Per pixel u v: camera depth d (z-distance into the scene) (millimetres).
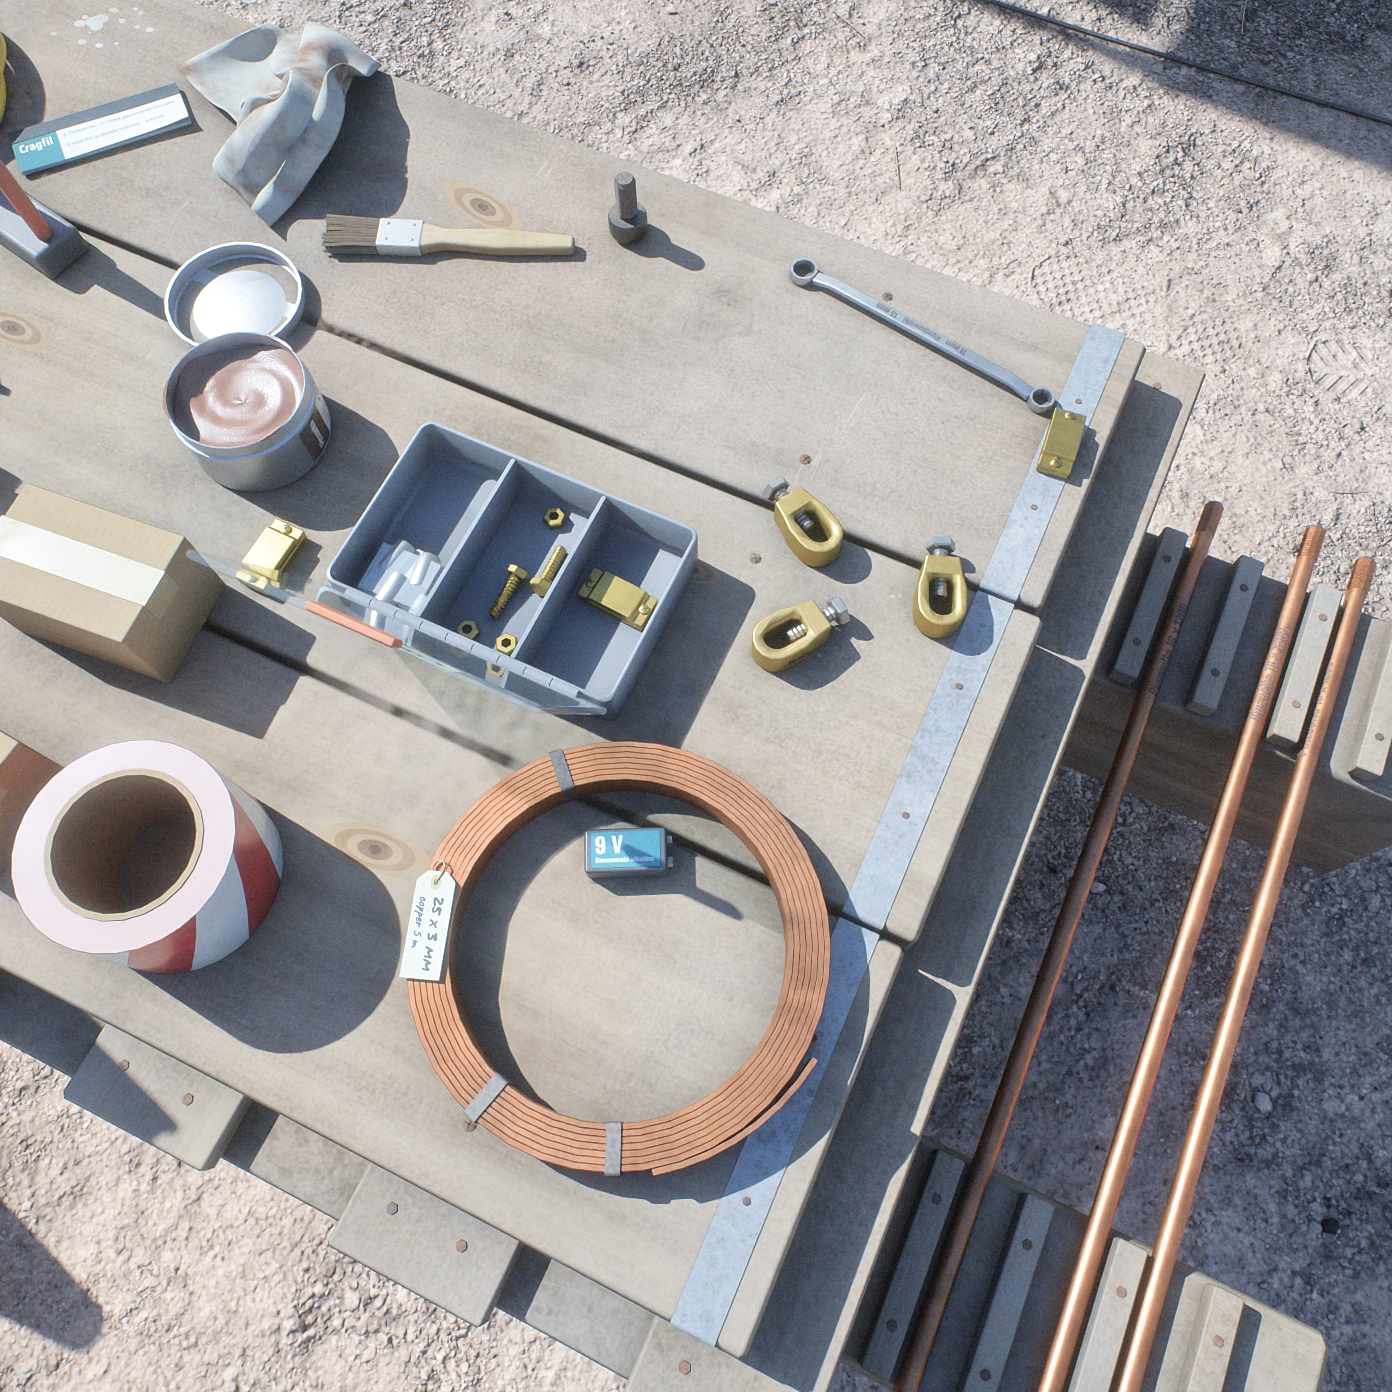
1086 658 777
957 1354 743
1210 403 1453
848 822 696
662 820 697
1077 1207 1120
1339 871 1237
